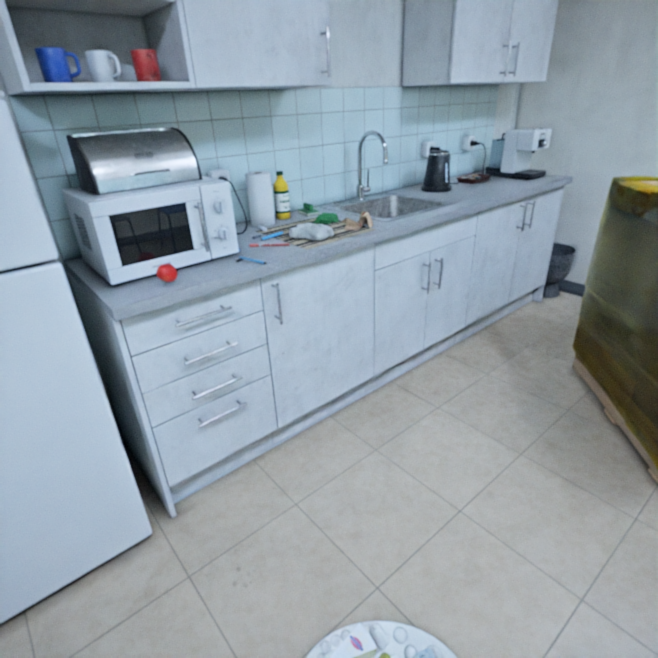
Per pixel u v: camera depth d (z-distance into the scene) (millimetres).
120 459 1406
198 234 1514
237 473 1893
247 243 1788
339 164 2371
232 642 1299
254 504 1743
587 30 2798
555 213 2972
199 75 1463
